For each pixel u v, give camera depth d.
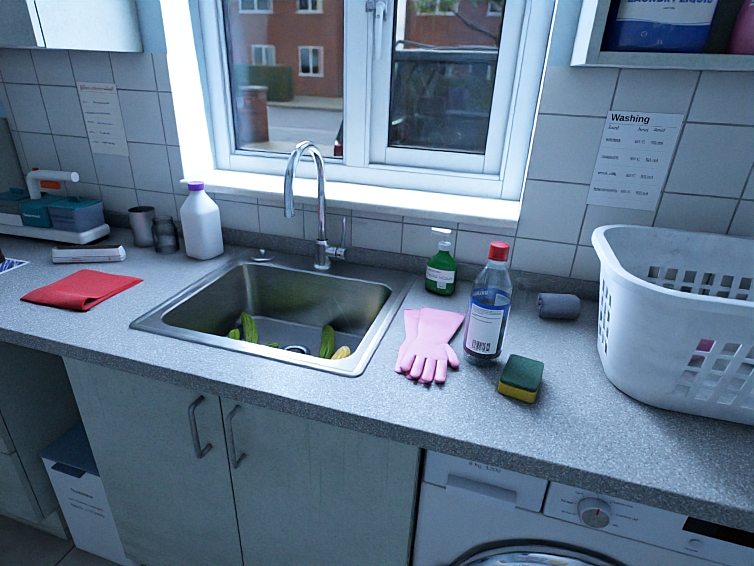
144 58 1.287
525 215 1.146
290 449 0.893
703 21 0.726
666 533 0.744
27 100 1.472
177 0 1.268
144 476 1.093
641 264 0.967
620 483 0.660
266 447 0.913
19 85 1.457
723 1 0.866
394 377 0.857
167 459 1.034
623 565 0.814
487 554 0.868
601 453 0.702
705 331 0.694
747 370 0.907
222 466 0.983
